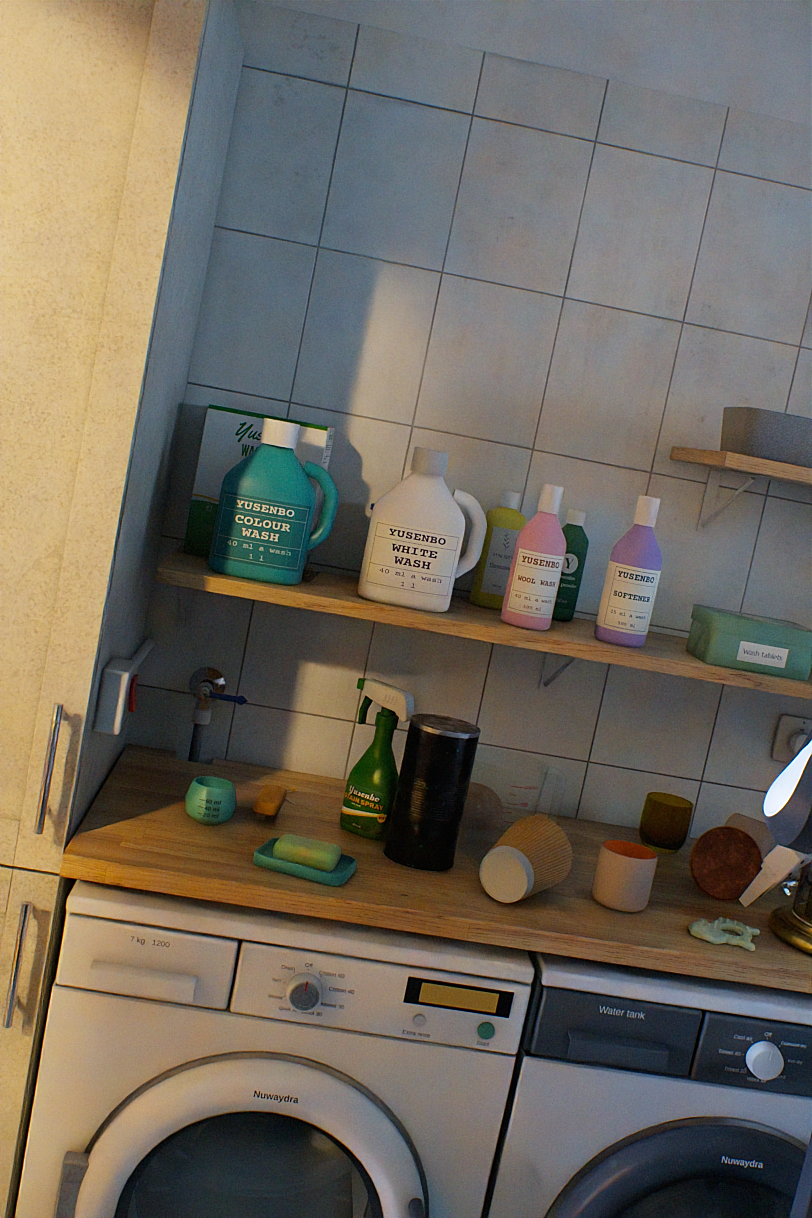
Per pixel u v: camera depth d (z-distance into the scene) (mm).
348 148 2066
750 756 2252
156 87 1560
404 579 1901
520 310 2119
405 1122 1703
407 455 2140
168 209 1580
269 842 1777
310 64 2044
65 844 1686
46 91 1559
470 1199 1724
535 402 2142
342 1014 1671
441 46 2053
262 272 2083
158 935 1640
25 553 1634
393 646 2182
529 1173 1725
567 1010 1692
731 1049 1715
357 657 2181
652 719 2231
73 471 1624
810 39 2098
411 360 2119
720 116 2098
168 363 1815
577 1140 1723
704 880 1944
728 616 1936
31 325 1596
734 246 2128
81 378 1609
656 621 2207
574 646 1896
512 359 2130
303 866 1703
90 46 1555
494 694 2206
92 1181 1639
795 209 2127
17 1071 1720
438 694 2199
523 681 2206
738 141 2105
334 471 2135
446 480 2150
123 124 1571
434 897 1729
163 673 2163
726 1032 1711
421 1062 1692
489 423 2142
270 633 2165
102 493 1622
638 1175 1686
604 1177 1698
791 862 1646
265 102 2047
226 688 2173
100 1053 1661
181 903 1675
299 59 2042
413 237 2092
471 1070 1699
